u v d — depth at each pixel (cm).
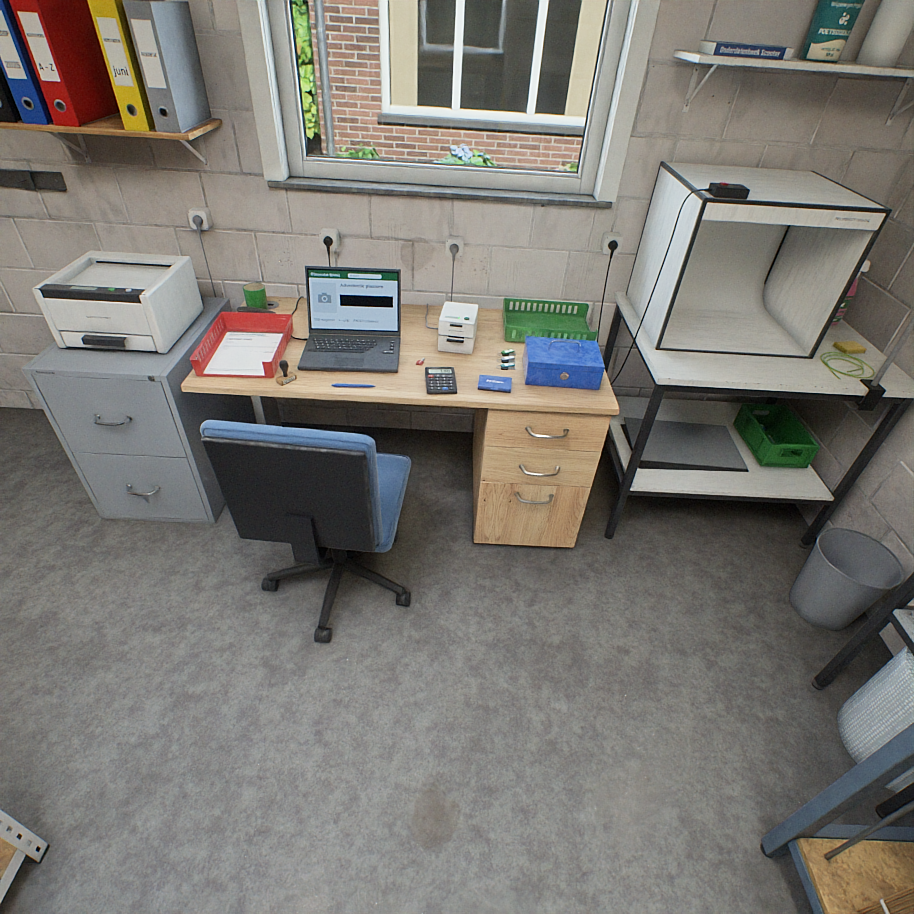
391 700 172.5
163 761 155.6
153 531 220.3
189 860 138.3
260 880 136.0
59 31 160.2
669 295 182.3
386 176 210.6
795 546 232.7
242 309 202.1
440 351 197.5
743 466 224.7
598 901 136.3
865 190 205.2
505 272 227.9
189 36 174.1
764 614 205.1
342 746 161.2
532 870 140.5
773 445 218.3
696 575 217.7
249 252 224.4
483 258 224.2
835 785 120.9
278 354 182.9
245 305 217.6
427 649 186.7
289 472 135.1
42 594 195.2
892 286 203.0
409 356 193.5
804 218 163.0
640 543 229.3
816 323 190.9
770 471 224.4
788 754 166.2
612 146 195.6
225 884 135.0
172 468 205.4
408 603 197.0
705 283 223.5
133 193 210.6
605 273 227.4
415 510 237.1
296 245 222.2
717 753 165.3
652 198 203.1
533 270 227.1
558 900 136.1
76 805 146.2
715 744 167.4
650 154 198.8
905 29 159.6
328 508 143.8
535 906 134.9
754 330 207.2
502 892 136.7
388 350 192.6
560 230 216.6
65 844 139.5
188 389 172.9
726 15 173.2
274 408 241.4
